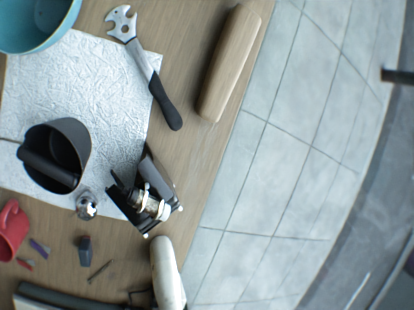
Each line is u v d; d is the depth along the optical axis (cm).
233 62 38.9
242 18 36.9
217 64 38.2
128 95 38.3
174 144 44.2
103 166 40.2
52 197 37.7
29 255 38.5
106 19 32.4
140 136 41.3
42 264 40.4
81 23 31.3
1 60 26.7
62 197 38.6
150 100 40.0
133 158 42.0
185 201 48.9
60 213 39.3
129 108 39.0
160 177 34.9
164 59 38.7
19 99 30.3
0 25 20.1
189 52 39.9
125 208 34.1
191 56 40.2
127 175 42.5
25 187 34.9
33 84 30.8
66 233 40.9
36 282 40.8
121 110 38.6
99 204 42.0
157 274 38.9
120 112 38.6
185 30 38.3
